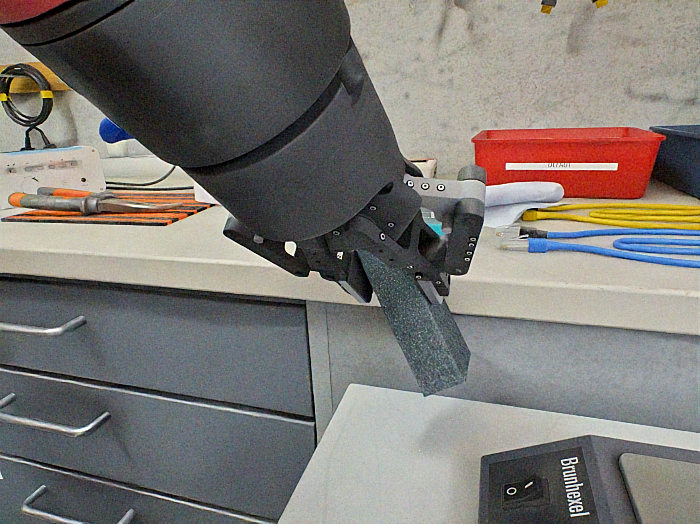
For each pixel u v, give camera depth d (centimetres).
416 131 80.7
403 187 18.2
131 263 42.8
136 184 82.1
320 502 27.1
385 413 34.6
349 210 16.5
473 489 27.6
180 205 56.5
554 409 36.4
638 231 41.4
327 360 41.5
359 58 15.1
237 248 42.9
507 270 34.5
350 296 37.0
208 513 53.9
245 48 10.7
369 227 19.8
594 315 31.7
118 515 59.6
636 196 54.6
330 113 13.7
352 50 14.6
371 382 40.8
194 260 40.6
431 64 76.5
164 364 47.9
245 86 11.3
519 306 33.1
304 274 26.8
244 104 11.7
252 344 43.5
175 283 42.0
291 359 42.7
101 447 55.9
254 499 50.6
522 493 23.2
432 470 29.1
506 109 75.3
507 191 47.1
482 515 23.6
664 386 33.3
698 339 31.6
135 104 11.3
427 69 76.9
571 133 70.7
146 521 58.1
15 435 60.6
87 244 46.5
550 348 34.9
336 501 27.1
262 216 16.0
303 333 41.3
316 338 41.1
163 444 52.2
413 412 34.6
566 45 70.0
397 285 27.5
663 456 23.4
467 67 75.0
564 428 32.3
